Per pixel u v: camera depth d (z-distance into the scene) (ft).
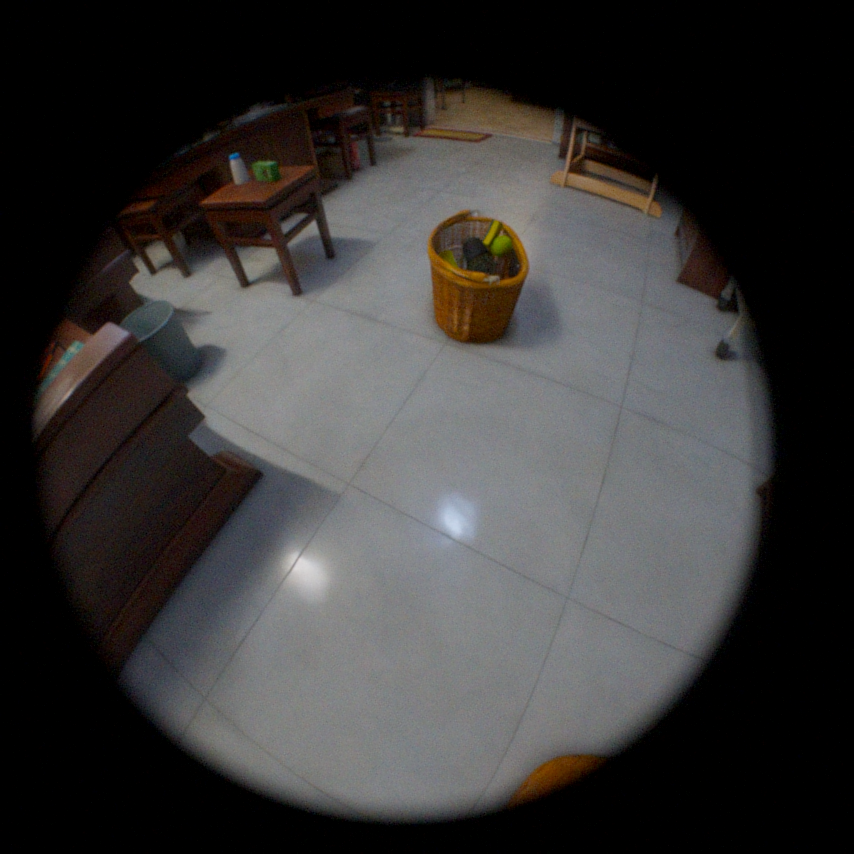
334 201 5.950
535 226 4.965
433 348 3.643
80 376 1.420
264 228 5.374
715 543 2.344
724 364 3.292
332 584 2.451
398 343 3.723
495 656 2.130
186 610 2.395
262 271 4.782
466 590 2.366
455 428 3.085
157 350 3.194
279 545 2.630
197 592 2.466
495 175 6.219
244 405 3.417
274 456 3.067
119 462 1.731
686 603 2.153
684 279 4.005
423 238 4.912
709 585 2.189
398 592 2.392
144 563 2.194
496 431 3.037
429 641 2.211
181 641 2.275
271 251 5.091
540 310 3.866
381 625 2.285
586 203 5.422
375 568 2.491
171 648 2.248
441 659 2.147
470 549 2.514
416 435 3.076
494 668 2.092
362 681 2.106
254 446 3.141
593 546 2.448
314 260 4.804
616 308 3.831
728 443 2.787
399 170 6.637
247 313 4.250
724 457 2.718
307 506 2.788
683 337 3.530
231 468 2.697
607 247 4.582
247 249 5.224
